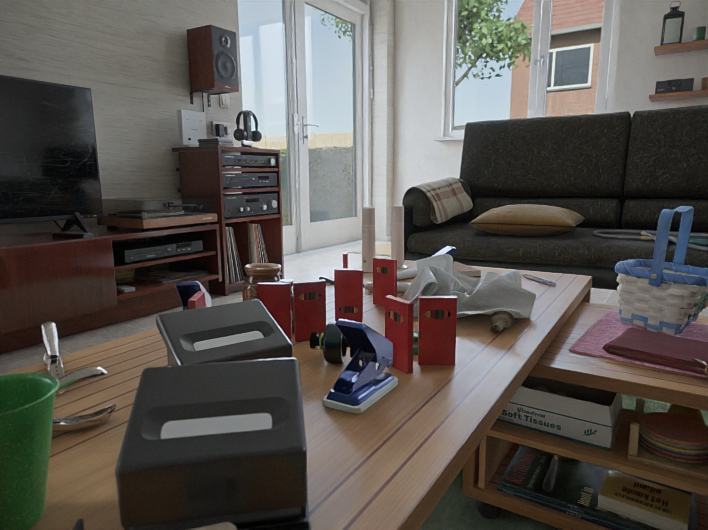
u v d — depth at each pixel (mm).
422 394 631
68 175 2238
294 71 4020
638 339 886
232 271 2856
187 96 2948
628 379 779
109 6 2529
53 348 684
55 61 2341
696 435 799
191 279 2572
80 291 2062
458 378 680
